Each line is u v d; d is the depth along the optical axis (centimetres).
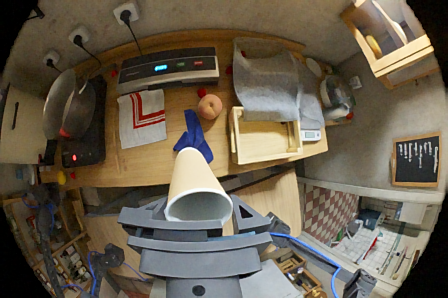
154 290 72.1
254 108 39.9
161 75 37.9
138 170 40.5
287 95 48.4
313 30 41.2
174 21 36.4
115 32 29.8
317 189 151.7
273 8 33.0
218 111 40.8
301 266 101.6
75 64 31.0
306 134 50.4
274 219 49.3
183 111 45.2
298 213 58.9
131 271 39.4
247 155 46.1
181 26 40.0
